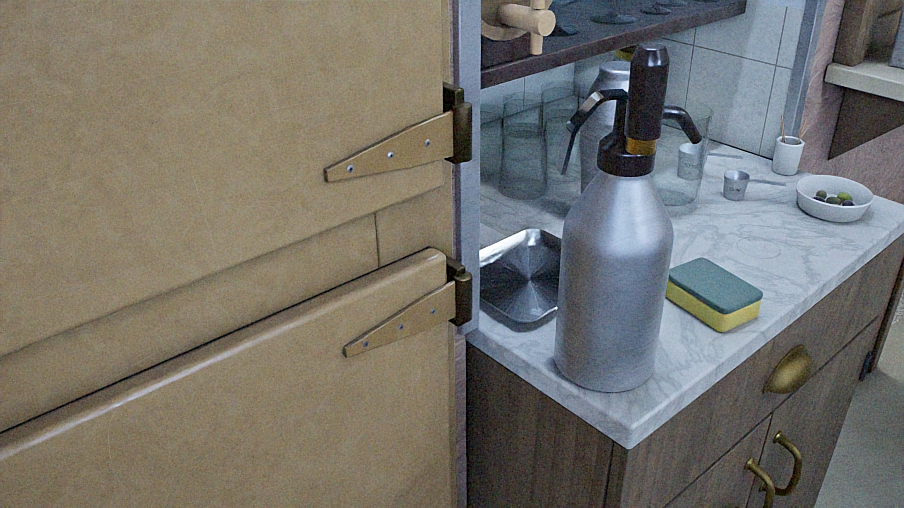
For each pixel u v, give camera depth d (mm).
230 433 601
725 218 1046
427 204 685
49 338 499
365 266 664
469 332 852
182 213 501
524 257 962
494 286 905
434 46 587
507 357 811
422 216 687
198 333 577
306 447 665
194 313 567
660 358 784
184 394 558
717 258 954
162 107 465
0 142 410
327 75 534
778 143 1149
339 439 689
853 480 1790
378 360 683
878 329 2052
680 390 741
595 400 731
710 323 826
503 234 1016
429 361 731
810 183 1095
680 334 819
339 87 545
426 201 683
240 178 520
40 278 454
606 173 662
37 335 466
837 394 1166
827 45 1161
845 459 1849
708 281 850
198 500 606
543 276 922
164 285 513
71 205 450
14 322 454
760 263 942
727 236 1002
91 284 478
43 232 445
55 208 444
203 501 610
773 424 997
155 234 494
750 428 938
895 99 1118
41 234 445
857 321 1081
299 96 526
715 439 867
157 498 577
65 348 509
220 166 506
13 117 410
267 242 555
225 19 469
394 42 561
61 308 470
